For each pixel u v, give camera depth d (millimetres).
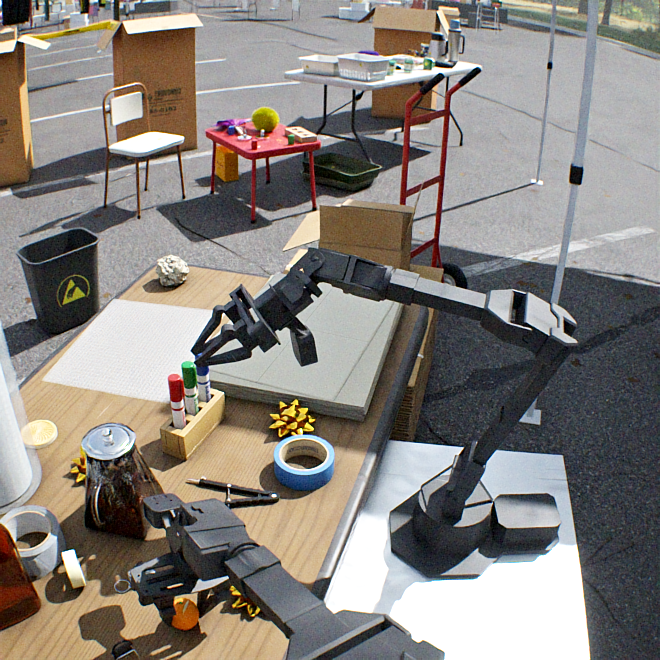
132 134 5101
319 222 2388
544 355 839
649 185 5187
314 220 2440
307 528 1001
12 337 2831
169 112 5160
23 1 8345
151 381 1319
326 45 12105
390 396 1300
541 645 893
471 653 889
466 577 1020
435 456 1281
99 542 948
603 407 2497
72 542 942
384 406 1273
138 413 1229
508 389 2600
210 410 1169
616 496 2063
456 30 5314
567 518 1128
